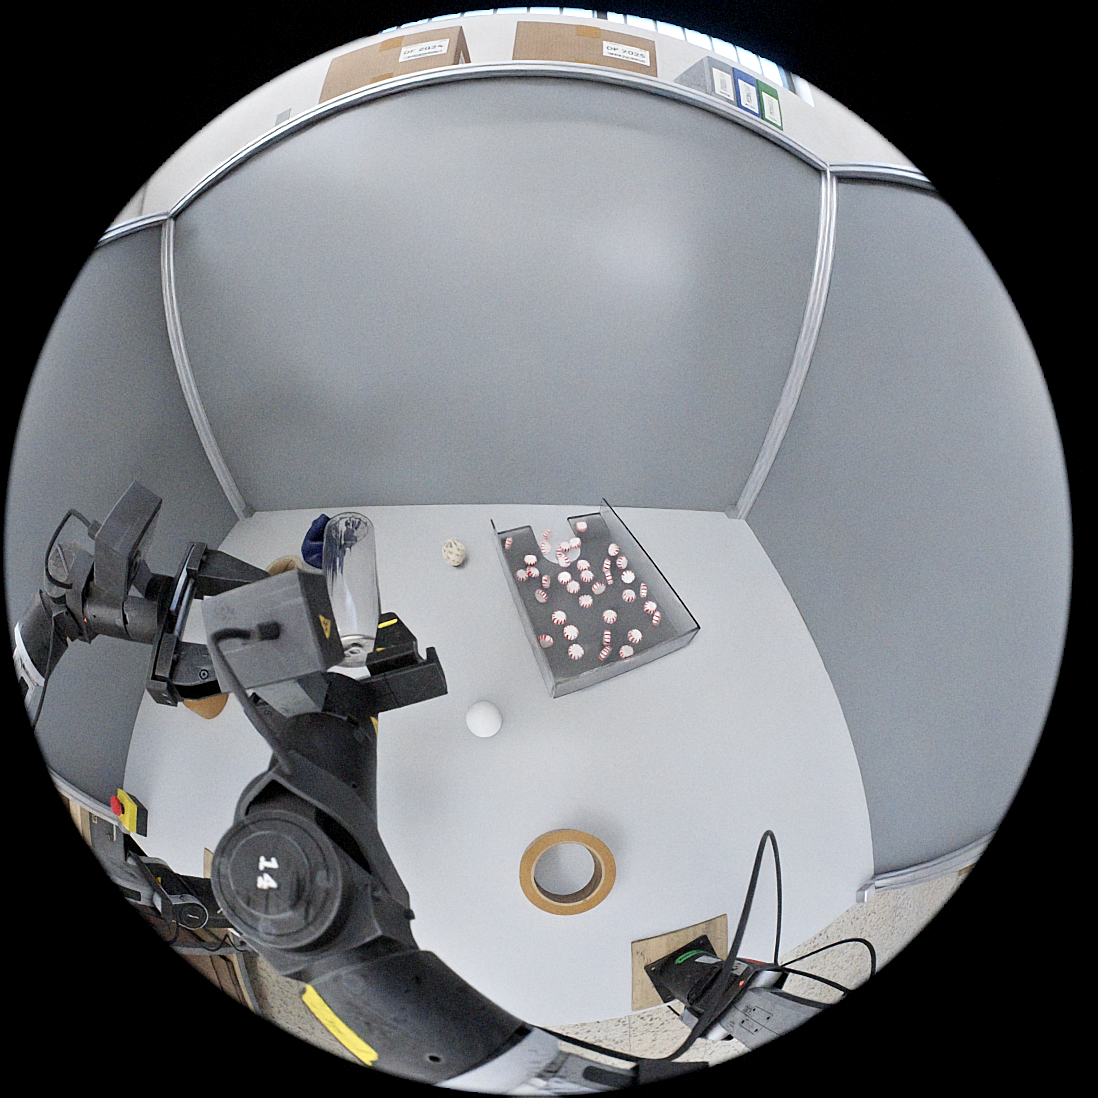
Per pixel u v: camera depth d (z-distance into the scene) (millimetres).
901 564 295
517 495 740
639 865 270
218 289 294
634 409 594
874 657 334
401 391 550
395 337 474
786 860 228
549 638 484
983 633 115
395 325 458
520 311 461
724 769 353
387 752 365
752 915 178
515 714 422
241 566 206
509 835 303
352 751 119
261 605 108
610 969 158
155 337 247
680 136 189
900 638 283
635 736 400
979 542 135
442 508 739
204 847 160
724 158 203
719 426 610
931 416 198
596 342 501
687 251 364
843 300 300
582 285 427
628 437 638
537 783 354
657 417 604
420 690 183
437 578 591
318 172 197
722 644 504
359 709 148
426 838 290
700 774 353
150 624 113
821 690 420
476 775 358
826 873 183
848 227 185
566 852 289
